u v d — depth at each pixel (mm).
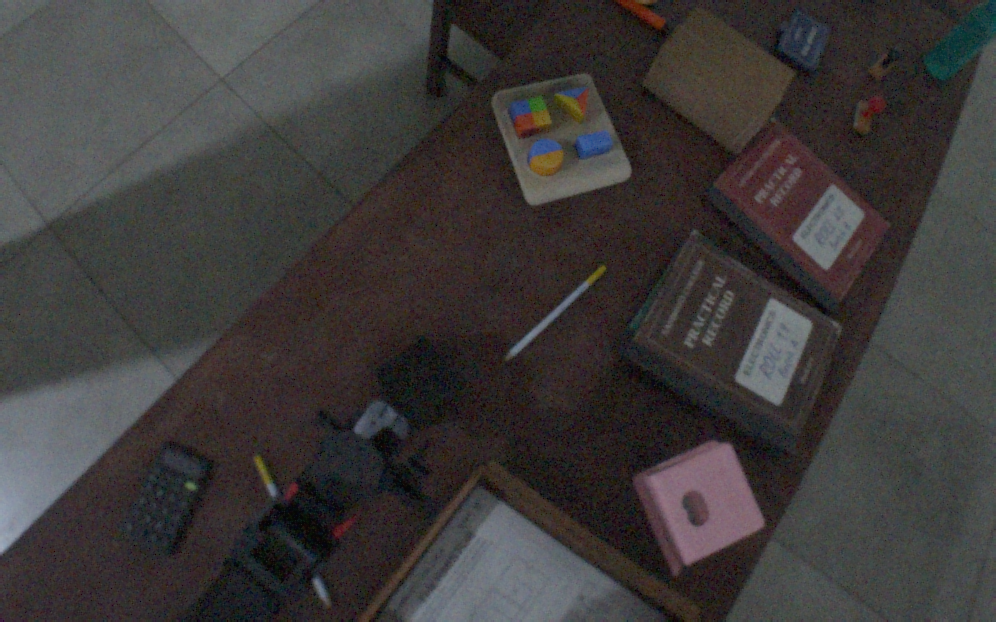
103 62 1774
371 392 843
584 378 909
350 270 926
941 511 1546
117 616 639
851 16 1389
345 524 563
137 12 1881
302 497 540
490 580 735
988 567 1483
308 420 805
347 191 1741
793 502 1511
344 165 1777
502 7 1605
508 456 833
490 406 864
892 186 1180
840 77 1293
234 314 1510
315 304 889
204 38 1886
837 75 1294
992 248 2025
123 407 1334
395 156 1821
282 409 805
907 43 1382
